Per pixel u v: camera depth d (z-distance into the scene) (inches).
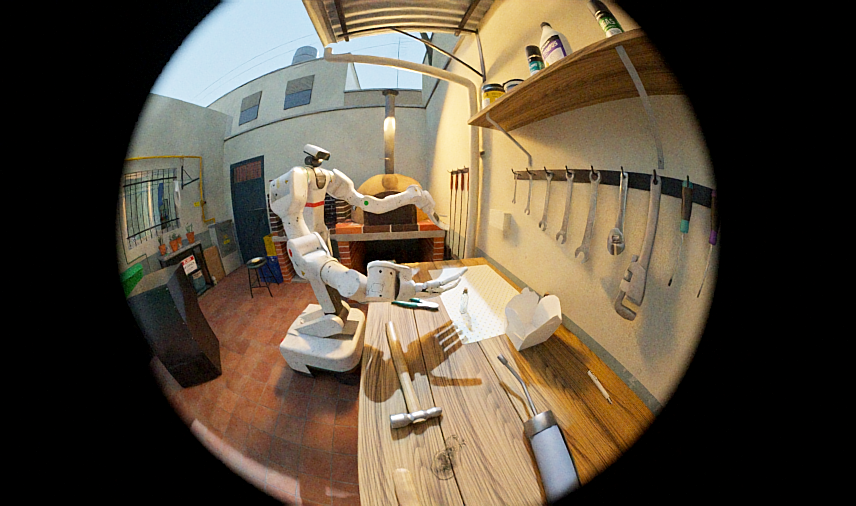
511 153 28.00
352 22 19.98
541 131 19.76
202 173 55.90
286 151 86.92
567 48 6.44
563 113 14.85
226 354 28.17
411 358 14.92
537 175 22.33
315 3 10.44
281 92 127.00
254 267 63.35
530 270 25.19
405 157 101.22
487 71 28.56
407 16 21.36
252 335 42.29
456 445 6.14
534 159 22.56
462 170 50.06
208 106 91.55
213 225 67.48
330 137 90.45
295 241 20.28
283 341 31.91
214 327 35.72
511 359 13.53
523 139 24.10
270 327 49.66
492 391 10.48
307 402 26.50
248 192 88.39
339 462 12.60
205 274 58.01
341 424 23.12
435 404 9.96
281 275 84.57
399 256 95.90
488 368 13.02
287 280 83.36
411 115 94.66
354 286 16.54
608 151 10.25
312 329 36.00
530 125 21.68
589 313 13.23
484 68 29.08
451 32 28.17
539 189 22.50
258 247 99.14
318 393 30.36
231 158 76.95
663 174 4.22
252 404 17.73
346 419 24.86
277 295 71.20
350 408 28.27
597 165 12.17
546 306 16.42
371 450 5.62
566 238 16.78
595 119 10.55
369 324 19.57
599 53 3.23
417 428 7.80
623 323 8.23
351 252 70.29
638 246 7.93
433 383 12.03
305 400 26.89
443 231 69.87
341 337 44.31
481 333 17.78
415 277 31.57
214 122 53.80
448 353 15.43
